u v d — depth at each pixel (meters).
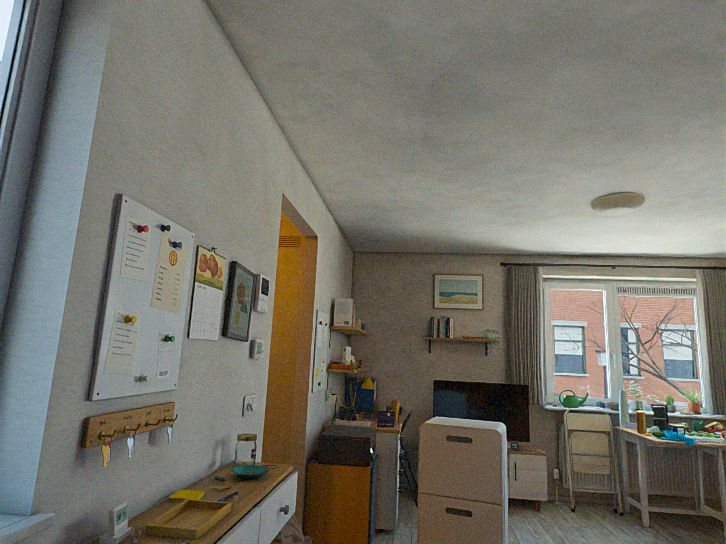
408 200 3.299
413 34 1.599
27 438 0.880
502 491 2.716
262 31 1.618
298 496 2.943
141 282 1.159
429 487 2.869
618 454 4.240
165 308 1.271
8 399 0.899
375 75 1.843
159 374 1.249
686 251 4.380
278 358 3.357
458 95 1.957
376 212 3.610
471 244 4.480
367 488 2.970
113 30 1.050
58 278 0.936
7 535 0.766
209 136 1.540
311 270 3.215
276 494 1.489
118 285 1.070
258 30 1.614
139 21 1.146
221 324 1.669
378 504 3.382
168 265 1.282
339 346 4.255
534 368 4.488
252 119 1.929
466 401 4.384
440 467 2.867
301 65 1.800
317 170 2.830
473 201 3.259
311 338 3.125
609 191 2.959
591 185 2.873
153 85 1.212
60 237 0.953
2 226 0.924
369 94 1.979
